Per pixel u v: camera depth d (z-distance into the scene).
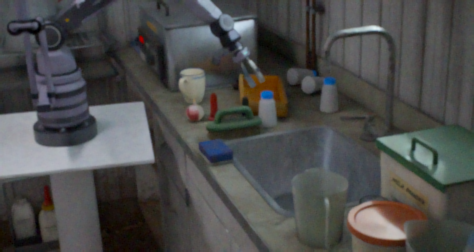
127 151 2.165
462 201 1.389
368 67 2.346
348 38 2.448
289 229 1.633
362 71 2.390
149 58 2.642
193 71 2.506
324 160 2.238
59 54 2.156
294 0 2.832
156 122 2.671
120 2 3.169
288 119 2.294
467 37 1.828
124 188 3.491
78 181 2.305
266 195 1.792
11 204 3.326
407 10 2.073
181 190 2.440
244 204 1.757
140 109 2.517
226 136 2.155
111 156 2.134
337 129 2.190
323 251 1.538
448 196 1.372
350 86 2.442
